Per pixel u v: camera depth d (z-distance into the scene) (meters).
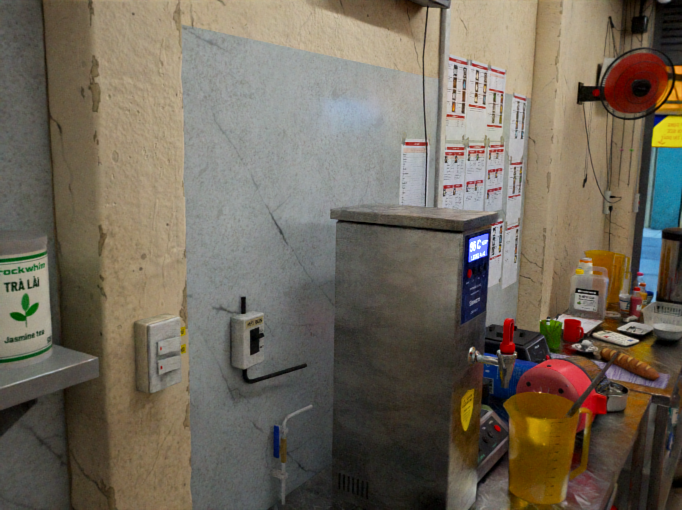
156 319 1.128
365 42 1.869
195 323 1.408
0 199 1.016
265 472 1.681
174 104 1.140
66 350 0.962
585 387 2.037
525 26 3.020
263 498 1.686
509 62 2.892
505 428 2.018
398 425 1.596
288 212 1.644
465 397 1.576
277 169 1.588
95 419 1.113
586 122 4.230
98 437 1.115
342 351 1.656
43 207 1.079
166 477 1.222
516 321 3.399
